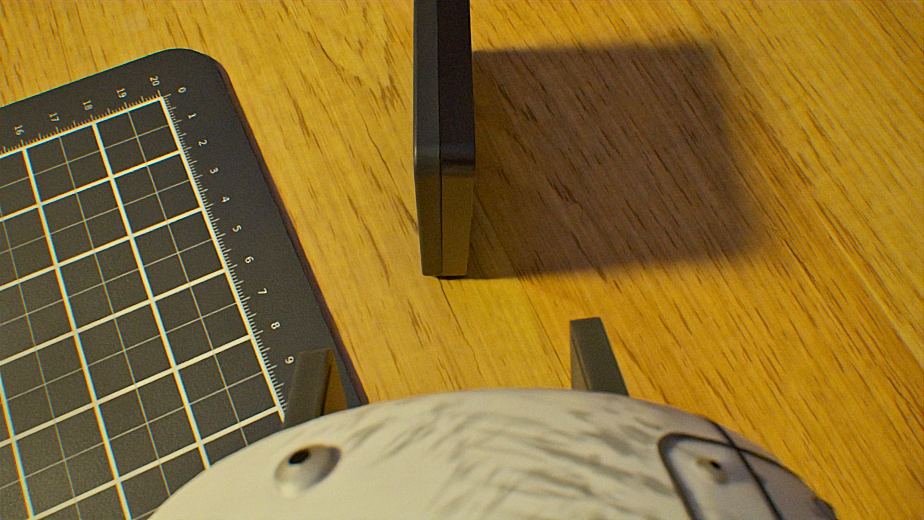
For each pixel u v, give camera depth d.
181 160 0.243
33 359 0.215
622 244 0.237
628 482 0.050
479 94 0.260
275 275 0.227
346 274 0.230
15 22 0.268
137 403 0.210
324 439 0.058
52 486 0.200
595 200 0.243
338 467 0.053
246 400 0.211
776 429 0.214
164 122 0.249
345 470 0.053
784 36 0.274
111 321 0.220
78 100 0.252
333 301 0.227
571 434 0.054
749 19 0.277
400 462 0.052
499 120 0.255
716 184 0.247
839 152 0.253
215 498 0.056
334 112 0.255
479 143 0.251
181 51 0.261
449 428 0.055
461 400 0.060
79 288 0.224
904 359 0.223
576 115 0.257
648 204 0.243
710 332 0.225
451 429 0.055
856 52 0.272
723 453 0.057
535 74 0.264
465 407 0.058
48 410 0.209
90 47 0.264
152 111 0.251
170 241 0.231
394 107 0.256
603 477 0.050
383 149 0.249
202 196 0.238
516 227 0.239
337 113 0.255
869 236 0.240
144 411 0.209
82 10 0.271
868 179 0.249
